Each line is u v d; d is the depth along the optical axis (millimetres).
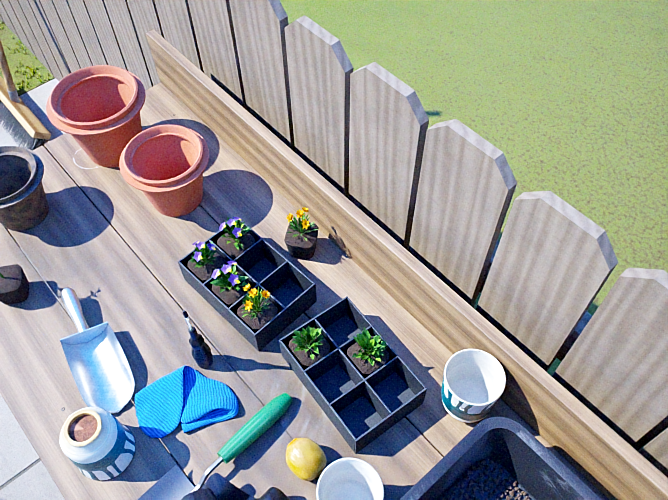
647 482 747
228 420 907
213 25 1155
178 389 910
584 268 747
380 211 1062
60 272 1049
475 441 787
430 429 898
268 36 1020
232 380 941
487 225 849
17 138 2351
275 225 1101
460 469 824
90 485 858
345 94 943
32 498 1694
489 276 916
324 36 907
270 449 884
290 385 936
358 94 912
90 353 964
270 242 1081
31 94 2576
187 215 1114
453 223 910
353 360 904
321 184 995
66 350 939
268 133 1058
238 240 991
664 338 709
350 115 962
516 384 860
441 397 924
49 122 2485
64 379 944
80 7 1746
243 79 1187
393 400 918
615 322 759
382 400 918
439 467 770
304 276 979
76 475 866
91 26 1768
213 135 1222
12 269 995
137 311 1008
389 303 1012
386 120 894
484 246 883
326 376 940
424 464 871
